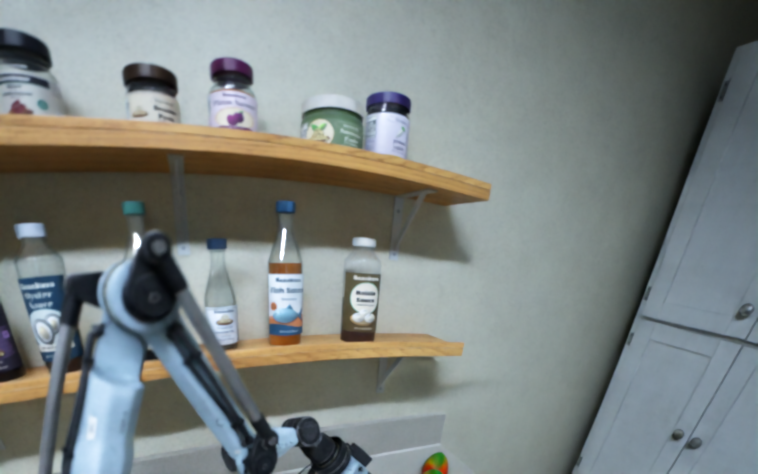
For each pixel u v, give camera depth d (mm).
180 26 351
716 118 655
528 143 630
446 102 531
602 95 619
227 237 542
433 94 516
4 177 365
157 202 467
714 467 868
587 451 1285
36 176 381
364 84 473
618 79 608
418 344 665
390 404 895
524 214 730
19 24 289
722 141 660
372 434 899
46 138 291
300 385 767
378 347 635
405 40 451
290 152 401
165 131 335
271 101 444
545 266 842
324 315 698
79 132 301
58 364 292
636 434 1088
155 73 322
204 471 760
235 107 368
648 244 955
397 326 779
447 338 851
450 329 840
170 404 666
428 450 985
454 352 711
